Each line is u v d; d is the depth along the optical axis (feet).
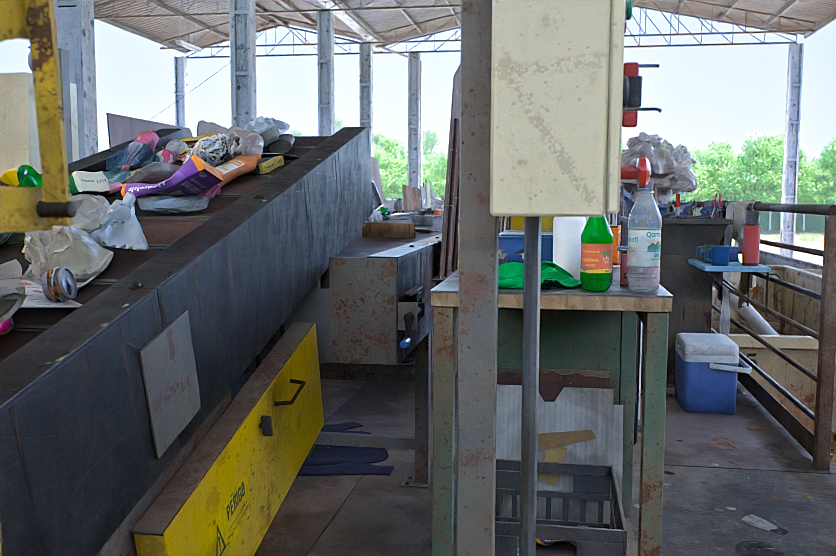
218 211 6.613
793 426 11.832
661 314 5.162
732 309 47.481
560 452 7.210
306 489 9.759
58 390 3.707
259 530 6.029
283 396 6.502
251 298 6.024
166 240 5.893
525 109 3.141
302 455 7.023
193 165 6.436
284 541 8.284
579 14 3.076
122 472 4.271
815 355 24.776
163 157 8.282
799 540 8.358
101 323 4.141
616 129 3.106
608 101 3.142
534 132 3.143
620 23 3.068
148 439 4.538
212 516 5.192
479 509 3.741
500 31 3.129
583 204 3.139
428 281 9.556
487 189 3.601
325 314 7.861
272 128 8.342
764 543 8.264
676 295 15.125
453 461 5.534
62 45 40.631
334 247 8.231
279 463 6.439
